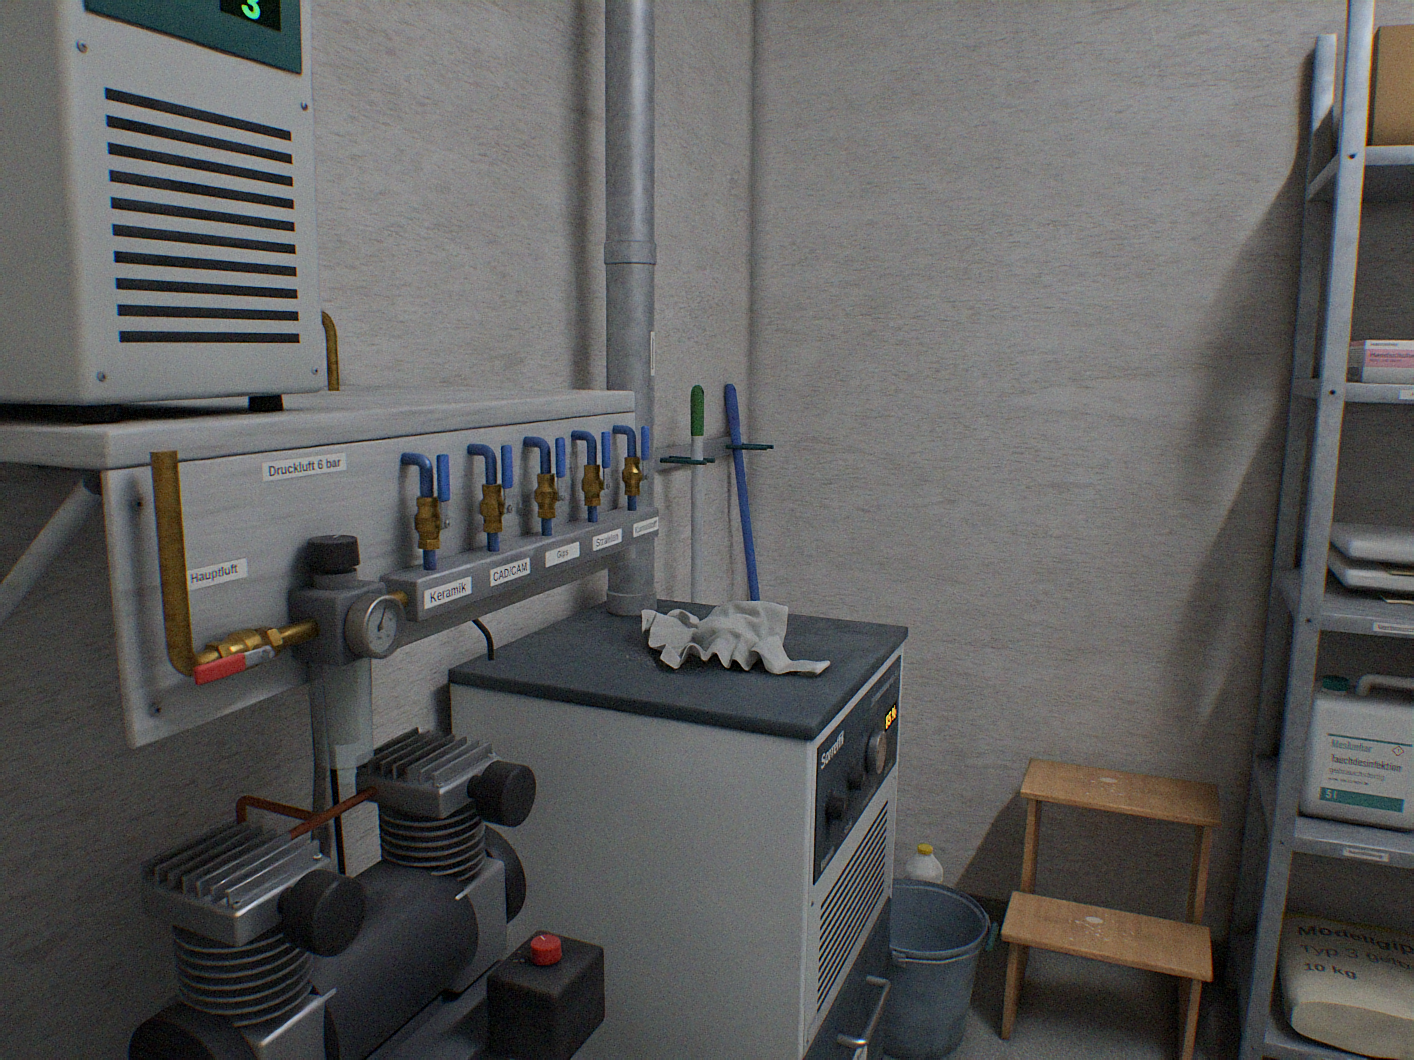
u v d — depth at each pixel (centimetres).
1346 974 184.1
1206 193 204.9
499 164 151.3
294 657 68.0
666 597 215.9
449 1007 103.3
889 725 162.4
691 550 207.7
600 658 149.8
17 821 90.9
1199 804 204.7
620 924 139.3
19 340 57.8
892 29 224.3
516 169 155.3
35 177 55.3
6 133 55.8
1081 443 222.0
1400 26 156.1
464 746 106.6
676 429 214.3
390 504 76.2
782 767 126.0
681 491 218.9
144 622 57.6
